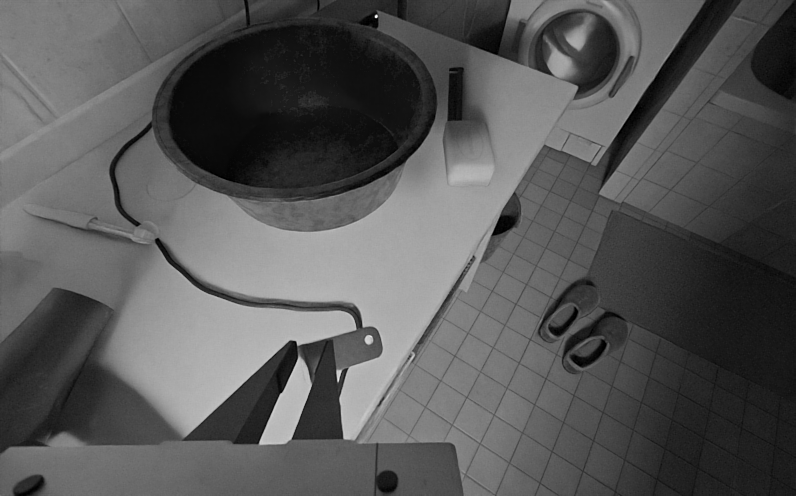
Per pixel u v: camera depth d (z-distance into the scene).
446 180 0.524
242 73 0.512
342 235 0.473
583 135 1.646
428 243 0.471
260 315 0.416
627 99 1.439
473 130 0.516
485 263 1.468
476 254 1.172
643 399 1.228
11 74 0.435
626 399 1.226
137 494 0.099
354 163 0.530
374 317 0.419
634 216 1.609
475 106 0.606
